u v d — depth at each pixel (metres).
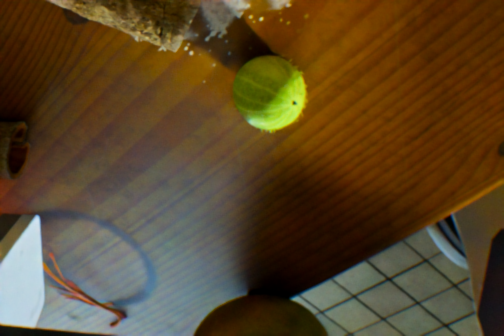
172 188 0.308
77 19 0.273
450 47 0.221
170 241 0.330
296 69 0.241
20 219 0.147
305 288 0.317
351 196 0.274
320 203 0.282
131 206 0.325
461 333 1.561
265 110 0.235
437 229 0.559
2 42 0.294
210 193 0.302
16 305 0.136
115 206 0.329
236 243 0.314
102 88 0.289
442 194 0.257
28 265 0.143
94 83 0.289
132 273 0.355
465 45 0.219
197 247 0.325
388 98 0.242
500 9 0.207
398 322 1.615
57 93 0.299
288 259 0.309
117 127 0.298
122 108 0.291
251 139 0.276
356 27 0.231
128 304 0.373
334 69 0.244
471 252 0.500
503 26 0.209
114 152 0.308
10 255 0.132
